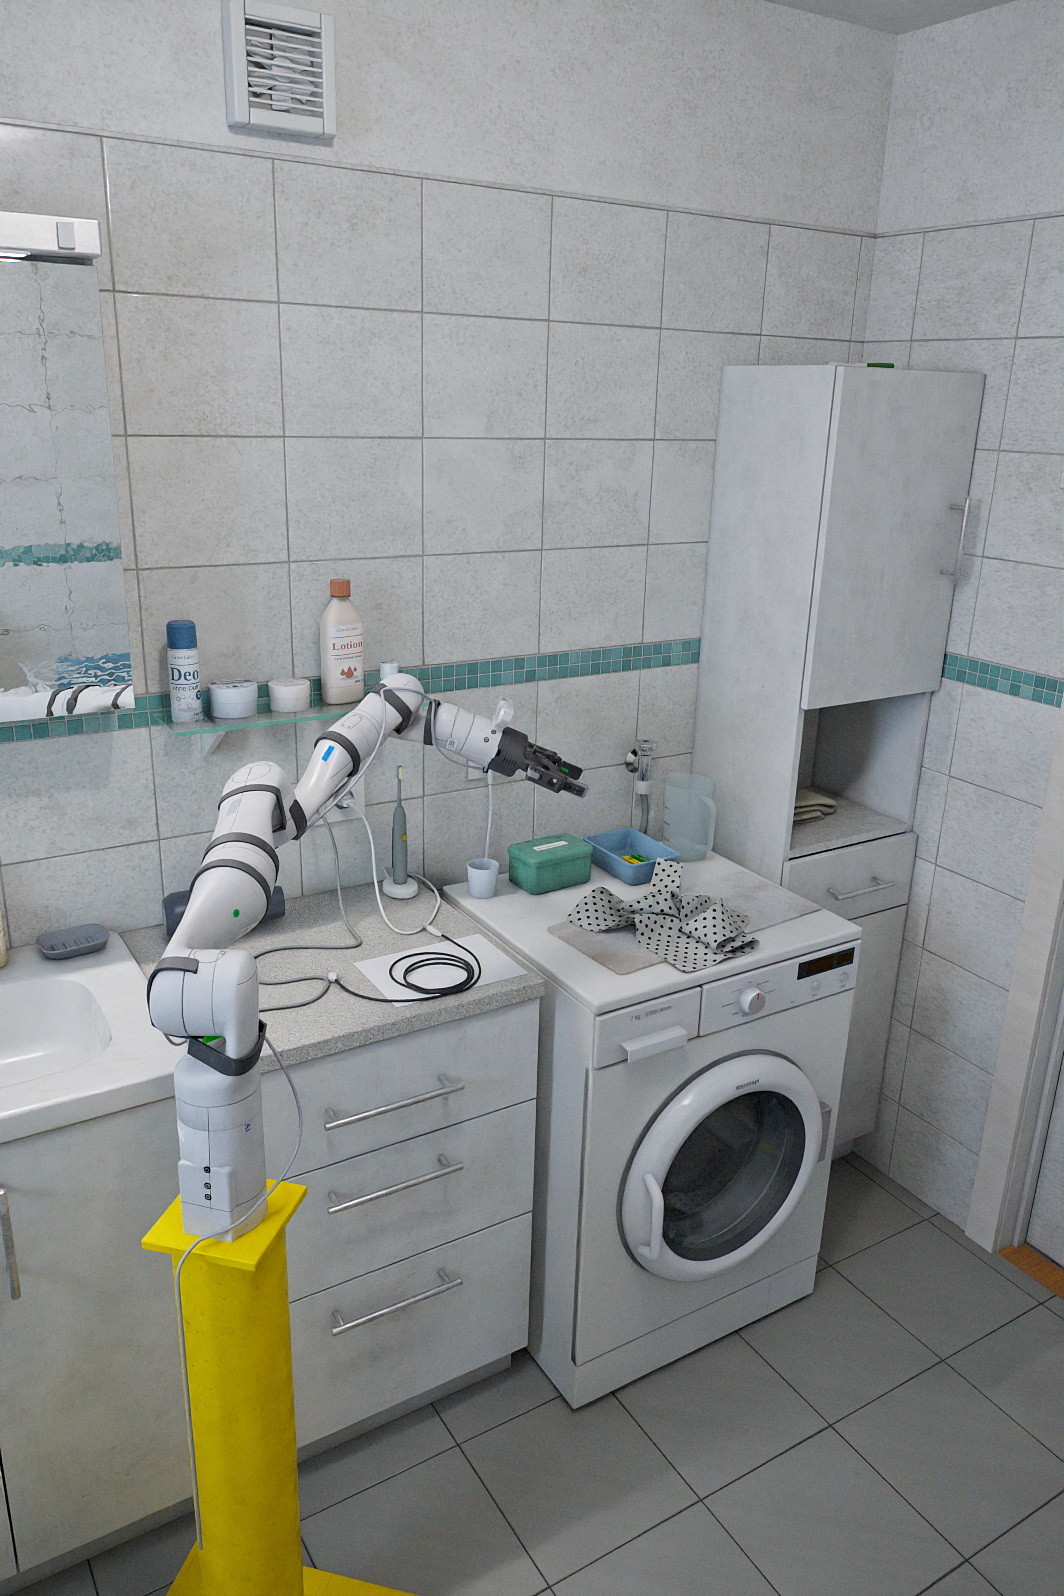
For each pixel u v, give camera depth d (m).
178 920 1.955
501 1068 1.921
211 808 2.044
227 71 1.710
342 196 1.856
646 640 2.438
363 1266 1.891
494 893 2.233
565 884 2.274
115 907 2.006
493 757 1.850
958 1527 1.946
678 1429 2.115
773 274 2.333
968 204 2.255
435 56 1.876
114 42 1.641
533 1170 2.030
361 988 1.856
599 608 2.352
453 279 1.991
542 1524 1.929
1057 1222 2.528
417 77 1.871
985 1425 2.142
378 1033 1.757
